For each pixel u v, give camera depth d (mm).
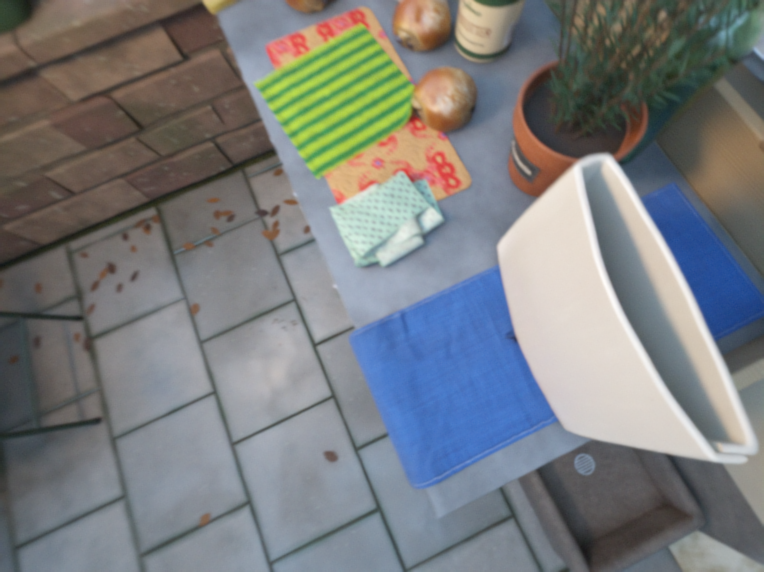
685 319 278
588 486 1110
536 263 377
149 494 1244
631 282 335
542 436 452
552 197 339
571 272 317
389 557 1163
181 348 1372
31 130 1068
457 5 641
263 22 651
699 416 287
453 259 518
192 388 1331
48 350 1394
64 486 1263
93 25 879
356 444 1255
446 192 543
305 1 627
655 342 323
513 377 471
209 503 1228
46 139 1112
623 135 438
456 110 529
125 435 1299
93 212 1453
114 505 1240
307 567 1166
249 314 1395
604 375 306
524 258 404
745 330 474
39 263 1492
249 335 1373
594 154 433
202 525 1209
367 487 1218
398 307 504
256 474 1245
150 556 1194
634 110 434
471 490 440
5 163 1128
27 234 1408
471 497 438
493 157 558
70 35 877
